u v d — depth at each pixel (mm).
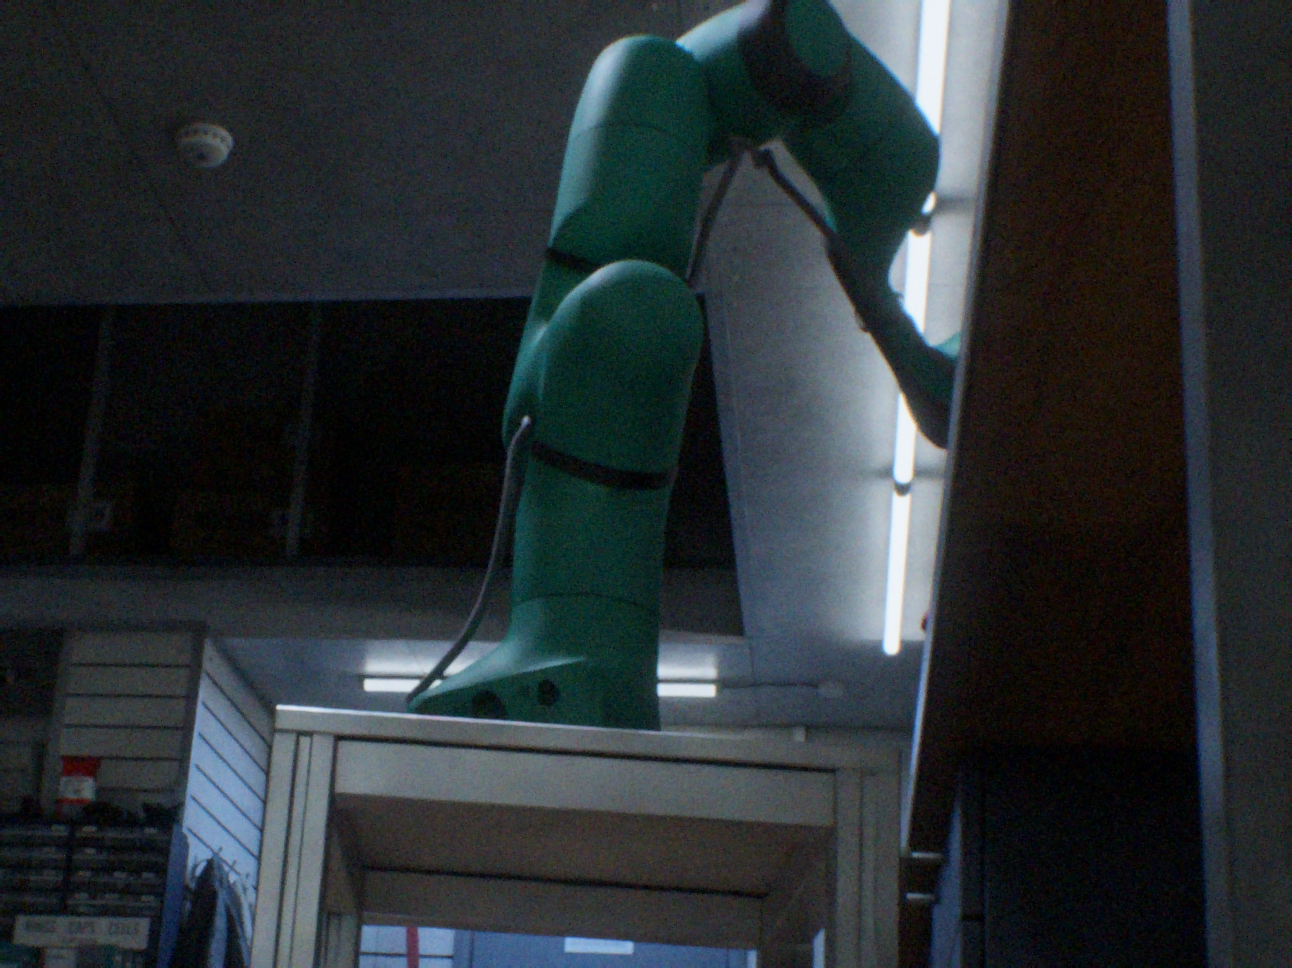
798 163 1834
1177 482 1222
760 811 1295
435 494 6828
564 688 1455
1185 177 653
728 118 1707
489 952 6954
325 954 1621
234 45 3635
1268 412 604
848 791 1297
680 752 1306
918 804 1901
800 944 1619
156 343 7959
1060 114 889
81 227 4259
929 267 4164
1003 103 887
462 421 7635
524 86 3686
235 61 3679
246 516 6902
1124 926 1658
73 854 6212
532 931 1645
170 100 3807
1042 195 949
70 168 4050
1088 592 1392
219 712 6699
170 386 7887
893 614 5857
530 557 1519
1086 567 1352
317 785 1301
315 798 1298
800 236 4090
